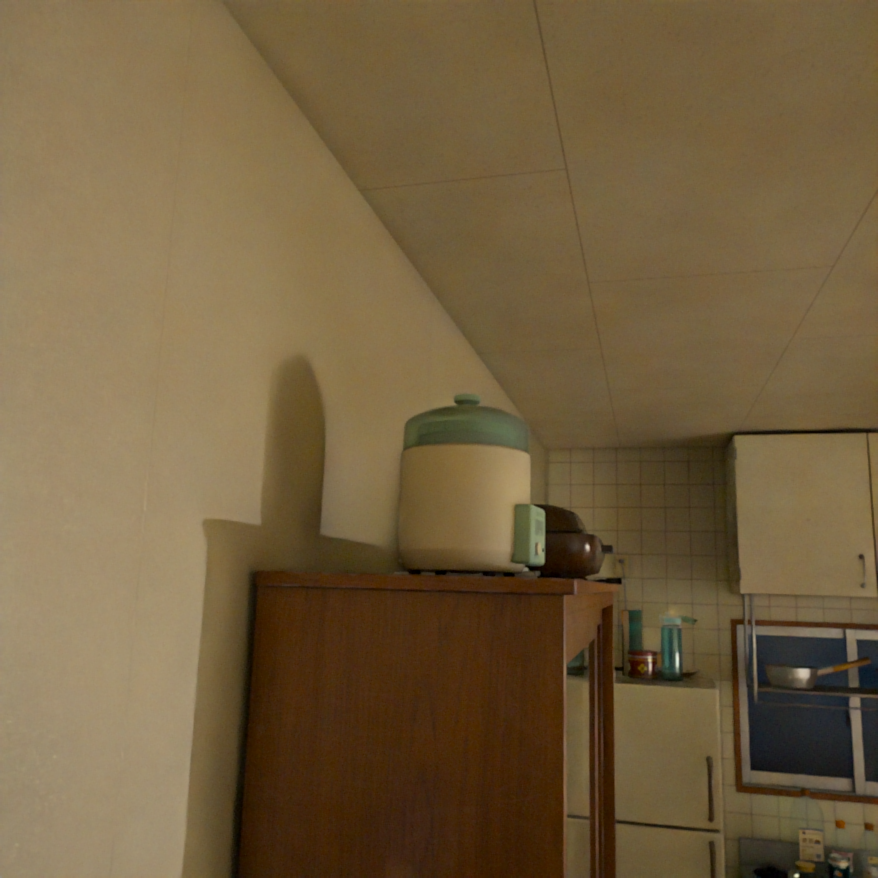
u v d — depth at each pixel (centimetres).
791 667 306.9
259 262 91.9
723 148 109.9
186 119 77.6
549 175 118.5
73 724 60.9
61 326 60.4
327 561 110.0
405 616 82.7
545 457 353.5
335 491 113.3
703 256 145.6
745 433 307.6
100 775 63.8
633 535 338.0
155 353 72.0
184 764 75.4
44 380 58.6
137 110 70.0
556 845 75.1
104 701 64.5
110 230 66.2
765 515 292.4
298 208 102.7
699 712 257.3
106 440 65.3
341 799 81.0
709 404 261.4
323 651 84.3
